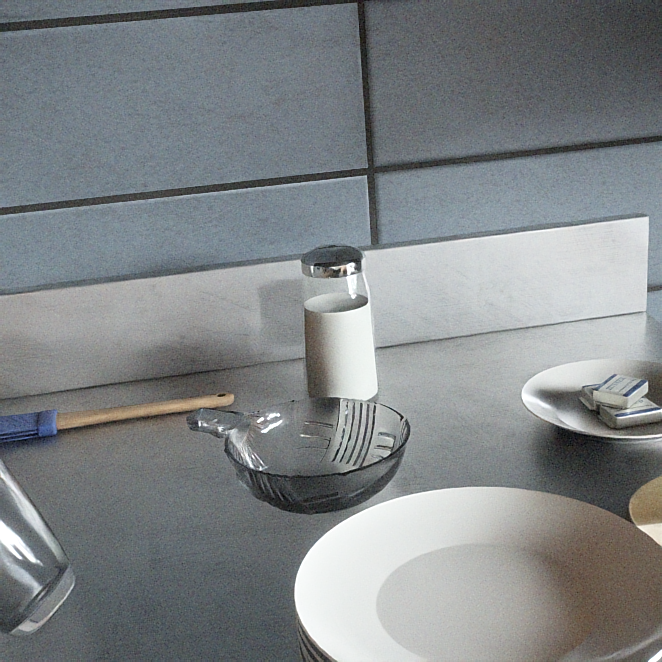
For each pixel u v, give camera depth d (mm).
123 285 958
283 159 966
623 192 1040
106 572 678
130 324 971
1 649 608
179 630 612
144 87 923
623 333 1017
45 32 894
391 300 1012
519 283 1032
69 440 876
